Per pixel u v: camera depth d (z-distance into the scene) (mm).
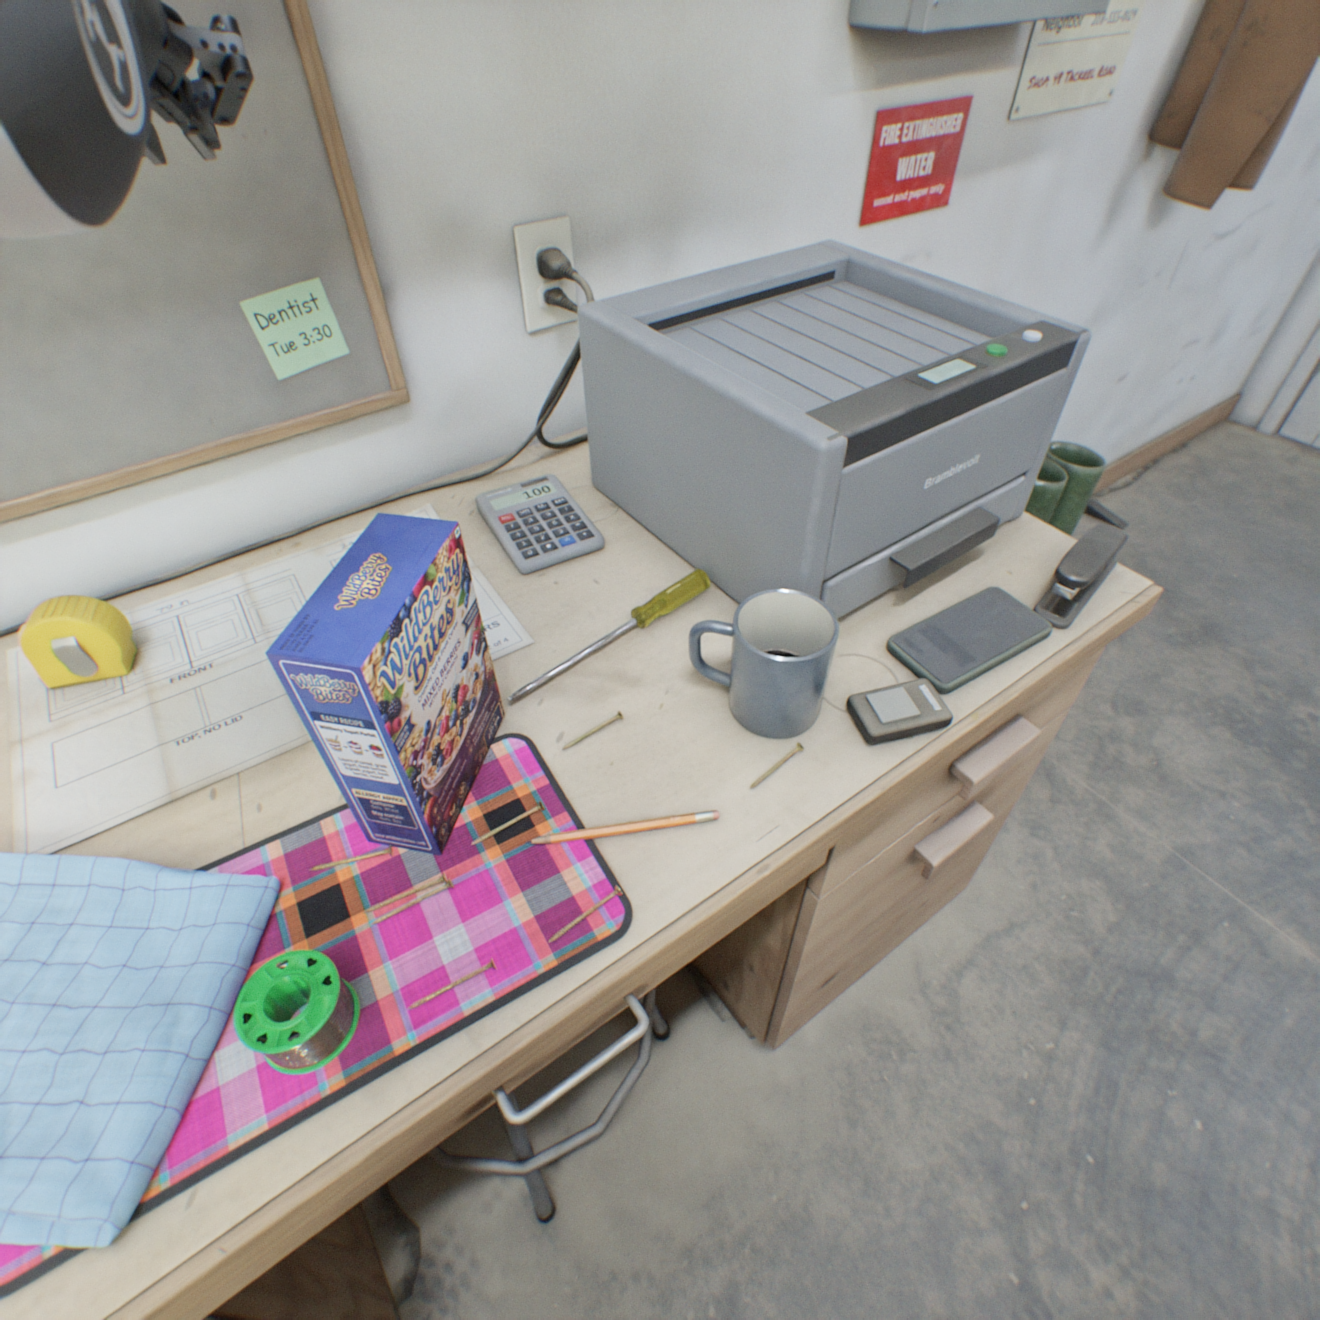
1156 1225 998
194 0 554
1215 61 1256
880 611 743
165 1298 375
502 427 933
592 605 749
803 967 869
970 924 1296
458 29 668
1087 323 1651
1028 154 1215
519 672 684
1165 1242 986
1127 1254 977
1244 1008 1196
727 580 743
